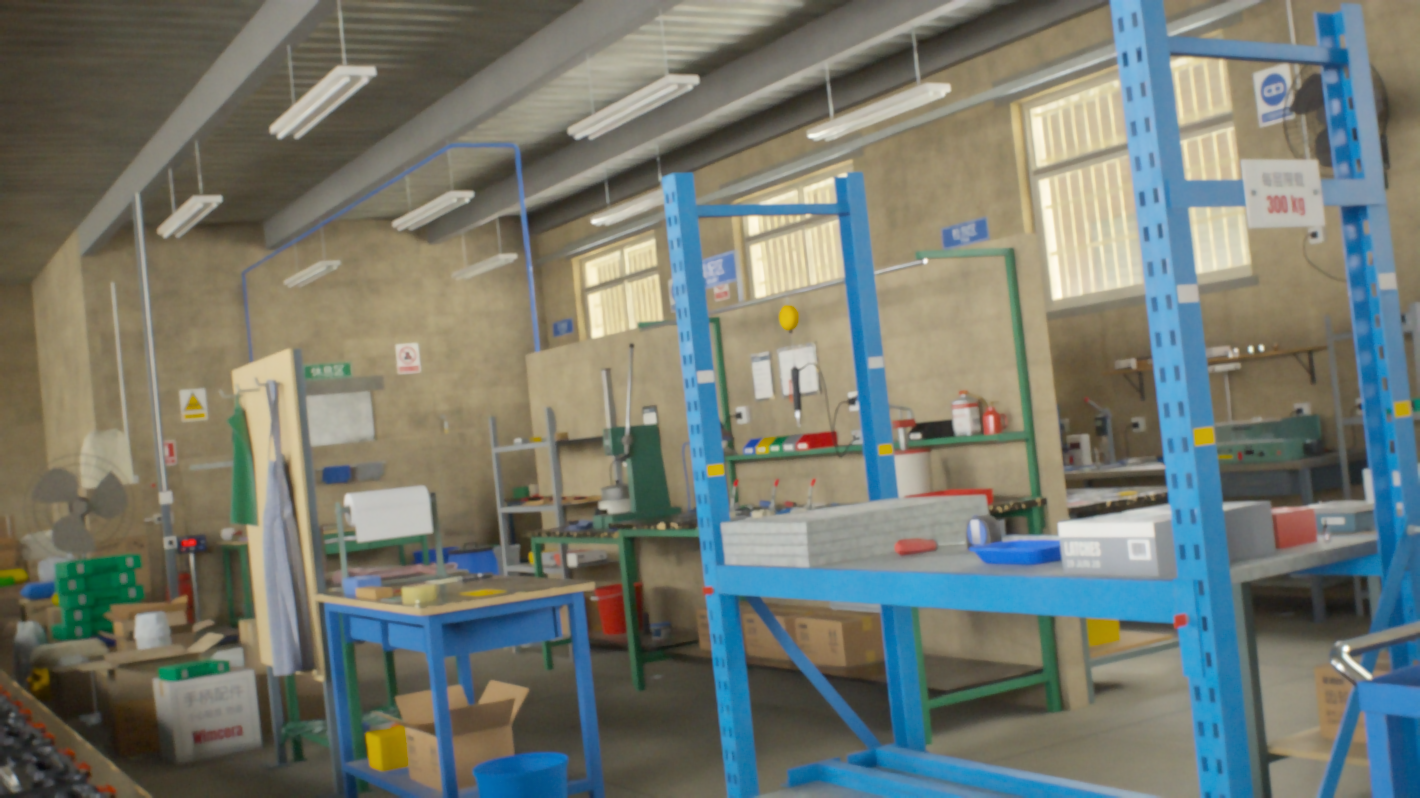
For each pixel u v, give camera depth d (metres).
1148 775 4.897
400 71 9.985
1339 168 2.409
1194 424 2.123
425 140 11.165
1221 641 2.118
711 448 3.288
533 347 16.553
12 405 17.289
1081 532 2.362
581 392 9.621
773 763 5.701
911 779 3.102
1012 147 10.157
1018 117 10.170
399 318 15.821
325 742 6.287
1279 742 4.223
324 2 7.423
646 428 8.354
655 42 9.964
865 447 3.554
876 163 11.436
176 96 9.979
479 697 8.036
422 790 5.103
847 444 7.216
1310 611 7.857
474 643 5.067
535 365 10.188
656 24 9.532
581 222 15.741
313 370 15.322
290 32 7.860
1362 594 7.521
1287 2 8.170
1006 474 6.274
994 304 6.256
